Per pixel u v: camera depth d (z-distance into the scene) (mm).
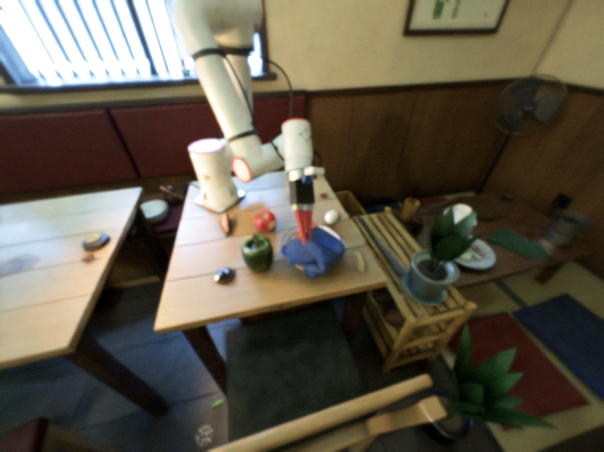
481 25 1402
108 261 736
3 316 594
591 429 951
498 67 1598
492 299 1395
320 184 1067
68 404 1029
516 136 1857
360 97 1507
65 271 701
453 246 721
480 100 1718
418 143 1819
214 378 872
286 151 656
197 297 630
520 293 1424
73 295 638
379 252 1086
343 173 1827
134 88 1215
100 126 1237
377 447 916
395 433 947
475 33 1434
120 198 994
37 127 1179
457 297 905
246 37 668
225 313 595
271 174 1142
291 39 1242
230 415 643
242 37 661
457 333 1199
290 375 714
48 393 1060
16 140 1191
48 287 658
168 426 969
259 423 628
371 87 1473
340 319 1313
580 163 1521
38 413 1006
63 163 1301
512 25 1455
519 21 1450
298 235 699
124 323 1306
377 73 1443
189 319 583
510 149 1914
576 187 1558
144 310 1365
